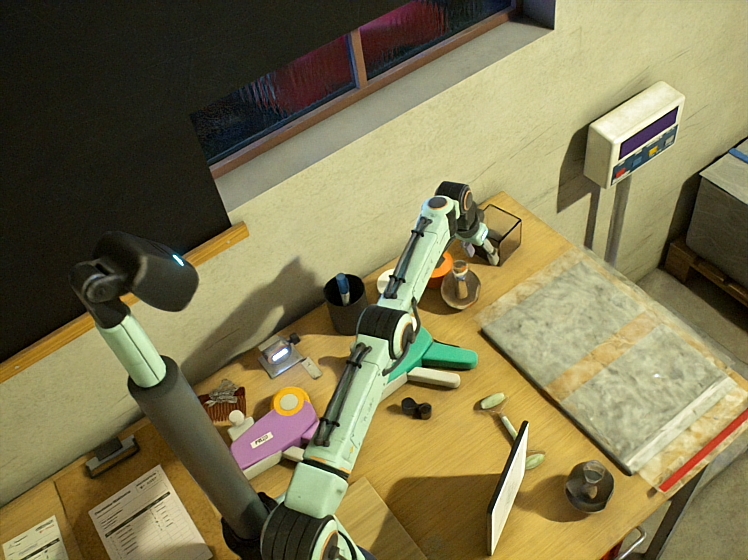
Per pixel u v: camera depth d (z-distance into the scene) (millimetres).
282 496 1016
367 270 1532
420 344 1342
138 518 1236
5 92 874
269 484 1249
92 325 1163
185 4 945
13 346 1115
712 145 2165
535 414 1259
